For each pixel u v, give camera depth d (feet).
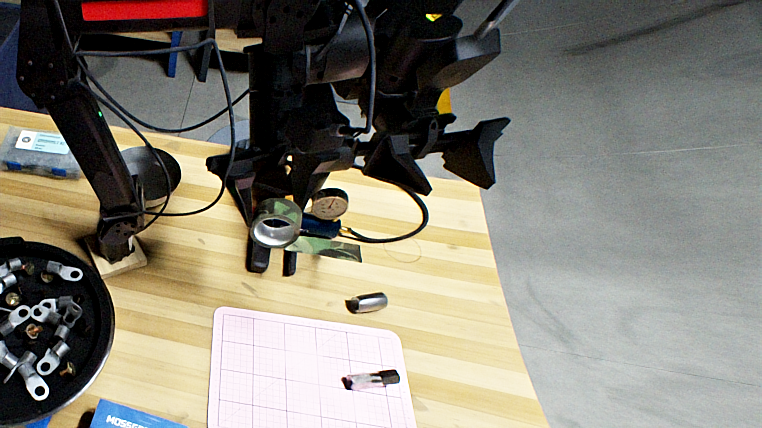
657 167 7.036
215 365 2.318
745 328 5.813
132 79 8.453
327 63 1.524
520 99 7.974
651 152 7.182
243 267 2.653
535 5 9.174
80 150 1.932
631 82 7.928
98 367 1.814
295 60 1.535
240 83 8.396
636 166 7.070
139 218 2.262
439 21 1.855
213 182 3.013
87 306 2.019
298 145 1.481
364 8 1.497
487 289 2.577
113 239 2.376
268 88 1.597
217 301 2.531
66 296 1.995
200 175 3.047
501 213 6.729
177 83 8.393
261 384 2.266
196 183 3.009
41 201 2.921
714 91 7.658
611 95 7.831
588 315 5.865
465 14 9.292
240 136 4.753
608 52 8.327
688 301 5.973
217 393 2.240
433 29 1.828
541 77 8.203
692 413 5.323
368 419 2.177
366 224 2.825
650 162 7.090
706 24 8.354
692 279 6.123
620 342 5.692
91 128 1.834
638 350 5.648
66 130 1.848
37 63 1.552
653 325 5.811
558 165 7.171
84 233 2.784
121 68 8.630
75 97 1.719
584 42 8.519
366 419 2.177
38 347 1.929
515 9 9.193
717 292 6.034
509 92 8.083
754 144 7.120
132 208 2.213
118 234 2.337
